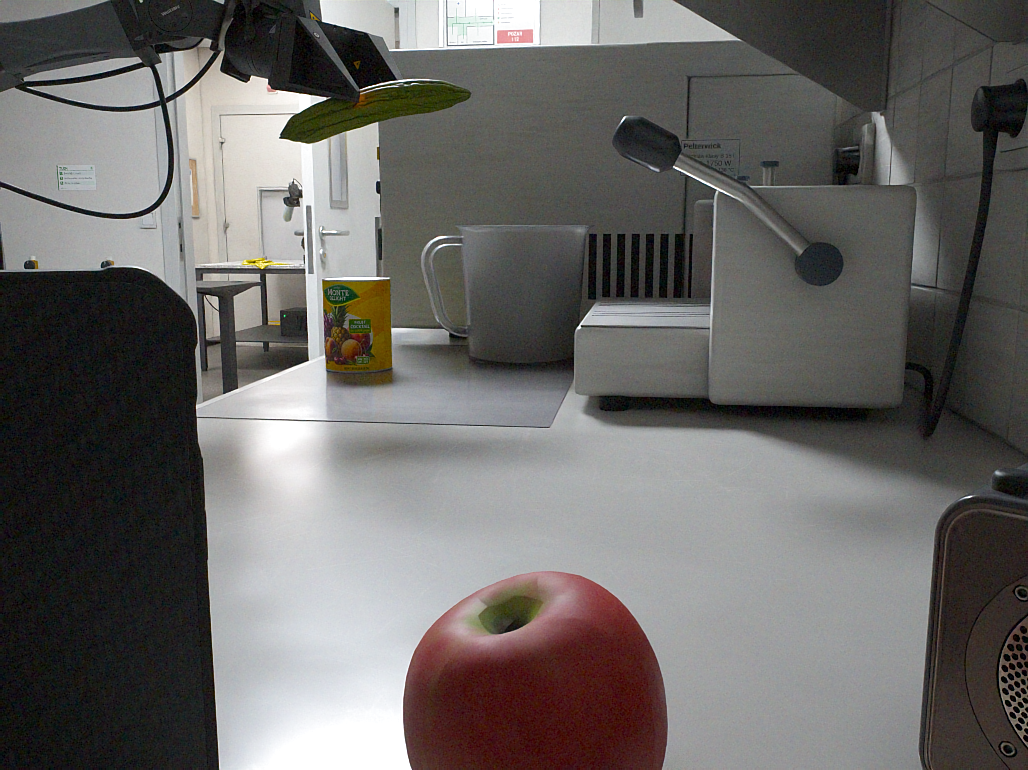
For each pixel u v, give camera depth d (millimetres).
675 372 807
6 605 180
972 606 247
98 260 4617
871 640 364
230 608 395
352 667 342
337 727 301
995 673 245
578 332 814
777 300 756
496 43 4172
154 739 195
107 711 190
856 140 1161
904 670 339
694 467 627
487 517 519
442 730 219
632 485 583
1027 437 653
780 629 374
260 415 798
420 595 409
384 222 1324
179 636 194
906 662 346
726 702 317
